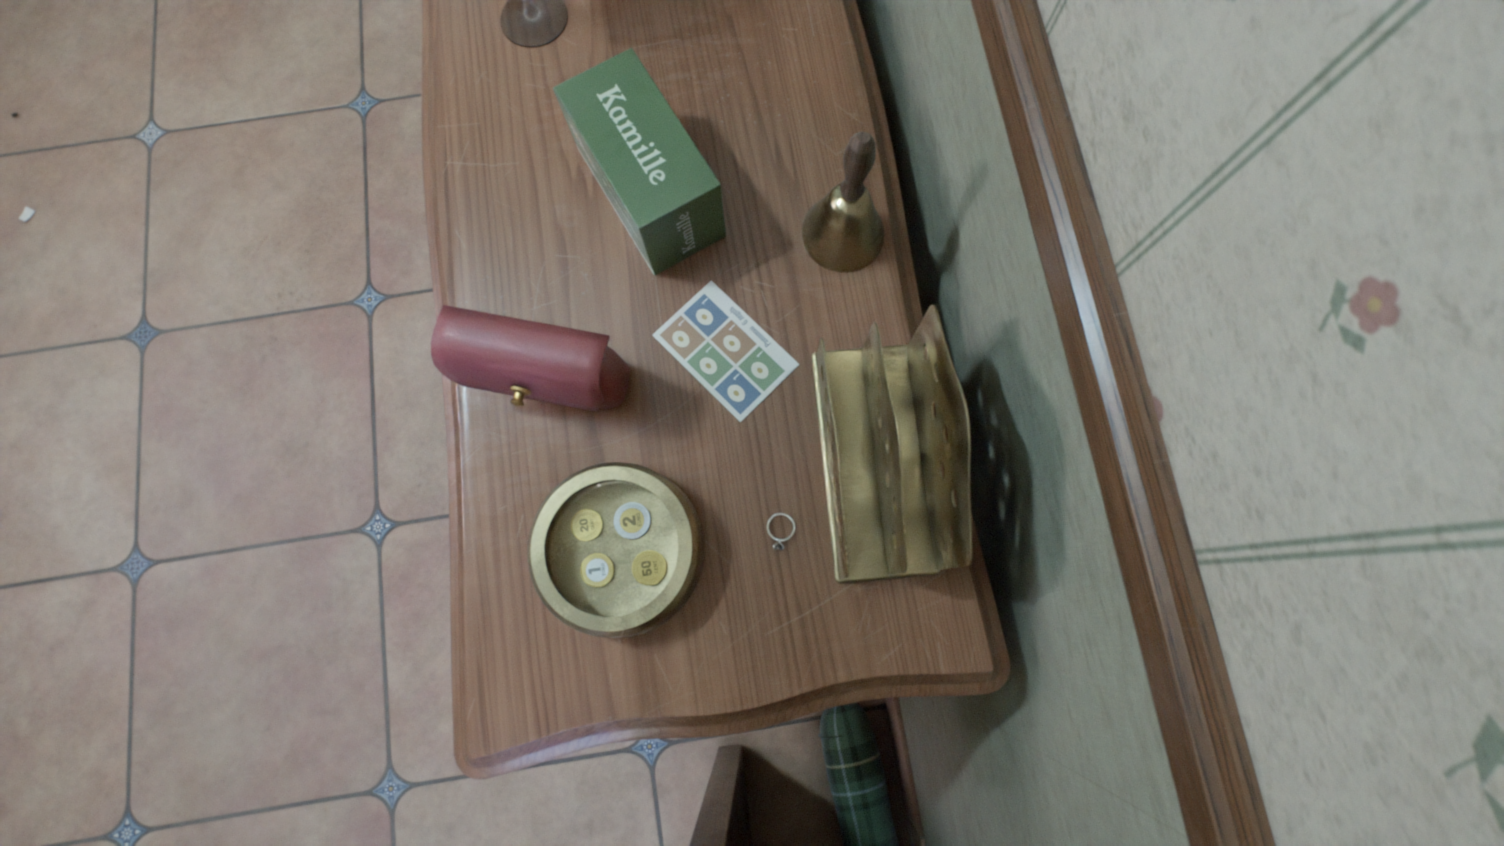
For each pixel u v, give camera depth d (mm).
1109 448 336
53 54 1518
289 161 1465
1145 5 280
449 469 536
